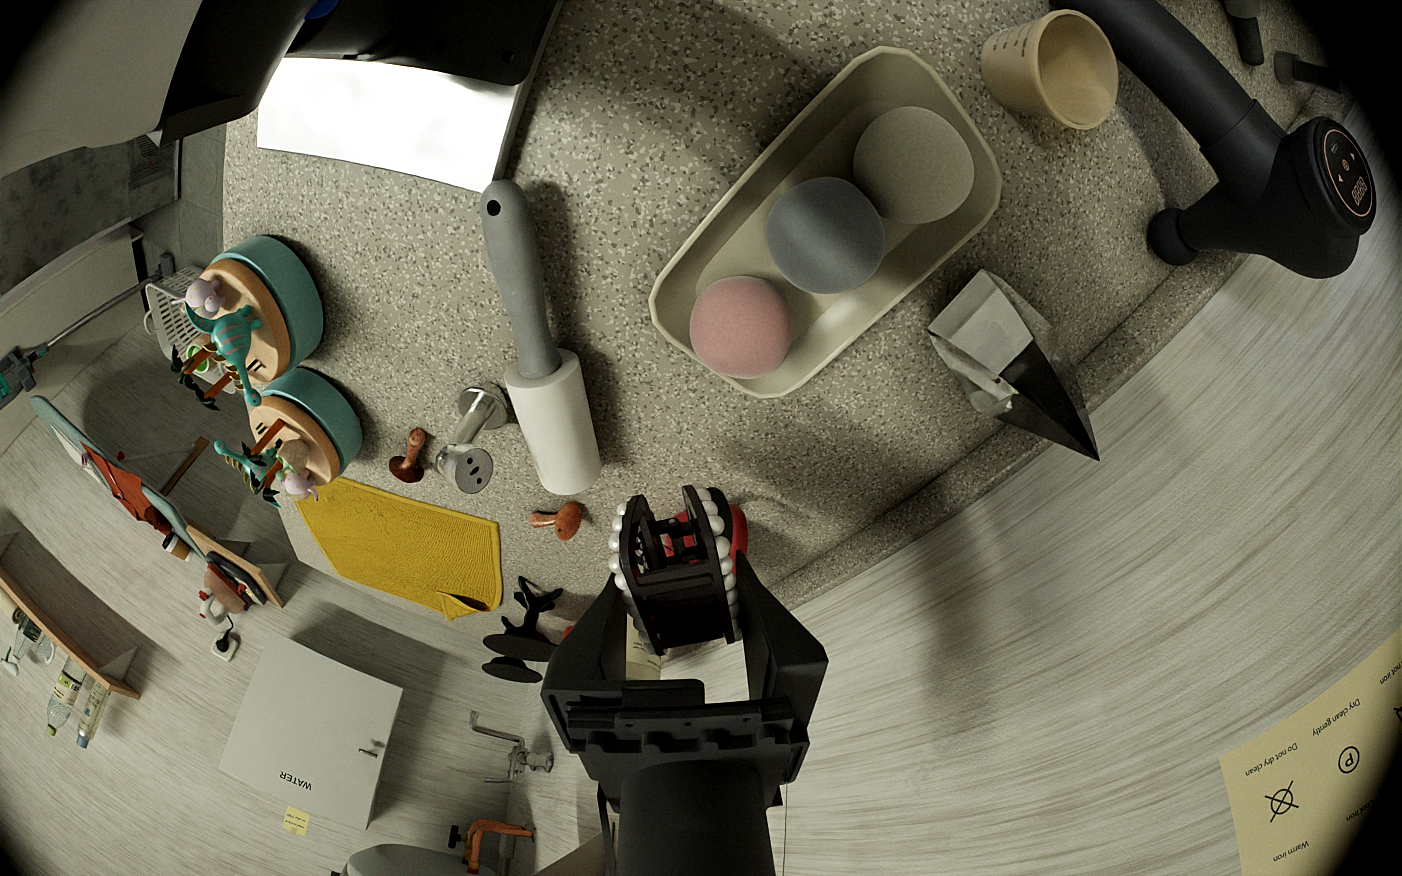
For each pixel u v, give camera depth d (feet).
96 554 1.669
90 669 1.006
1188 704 0.329
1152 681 0.424
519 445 1.131
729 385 0.962
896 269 0.694
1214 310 0.441
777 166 0.585
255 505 3.458
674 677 2.021
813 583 1.437
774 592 1.600
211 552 2.321
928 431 1.022
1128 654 0.500
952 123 0.464
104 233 1.299
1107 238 0.550
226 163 0.466
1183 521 0.476
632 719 0.393
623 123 0.563
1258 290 0.309
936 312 0.777
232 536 3.089
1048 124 0.430
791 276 0.615
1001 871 0.470
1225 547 0.366
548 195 0.657
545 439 0.881
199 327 0.480
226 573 2.423
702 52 0.468
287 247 0.648
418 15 0.333
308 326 0.750
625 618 0.649
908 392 0.938
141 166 1.352
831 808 0.949
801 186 0.533
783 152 0.559
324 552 1.767
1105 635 0.567
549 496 1.287
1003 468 0.942
